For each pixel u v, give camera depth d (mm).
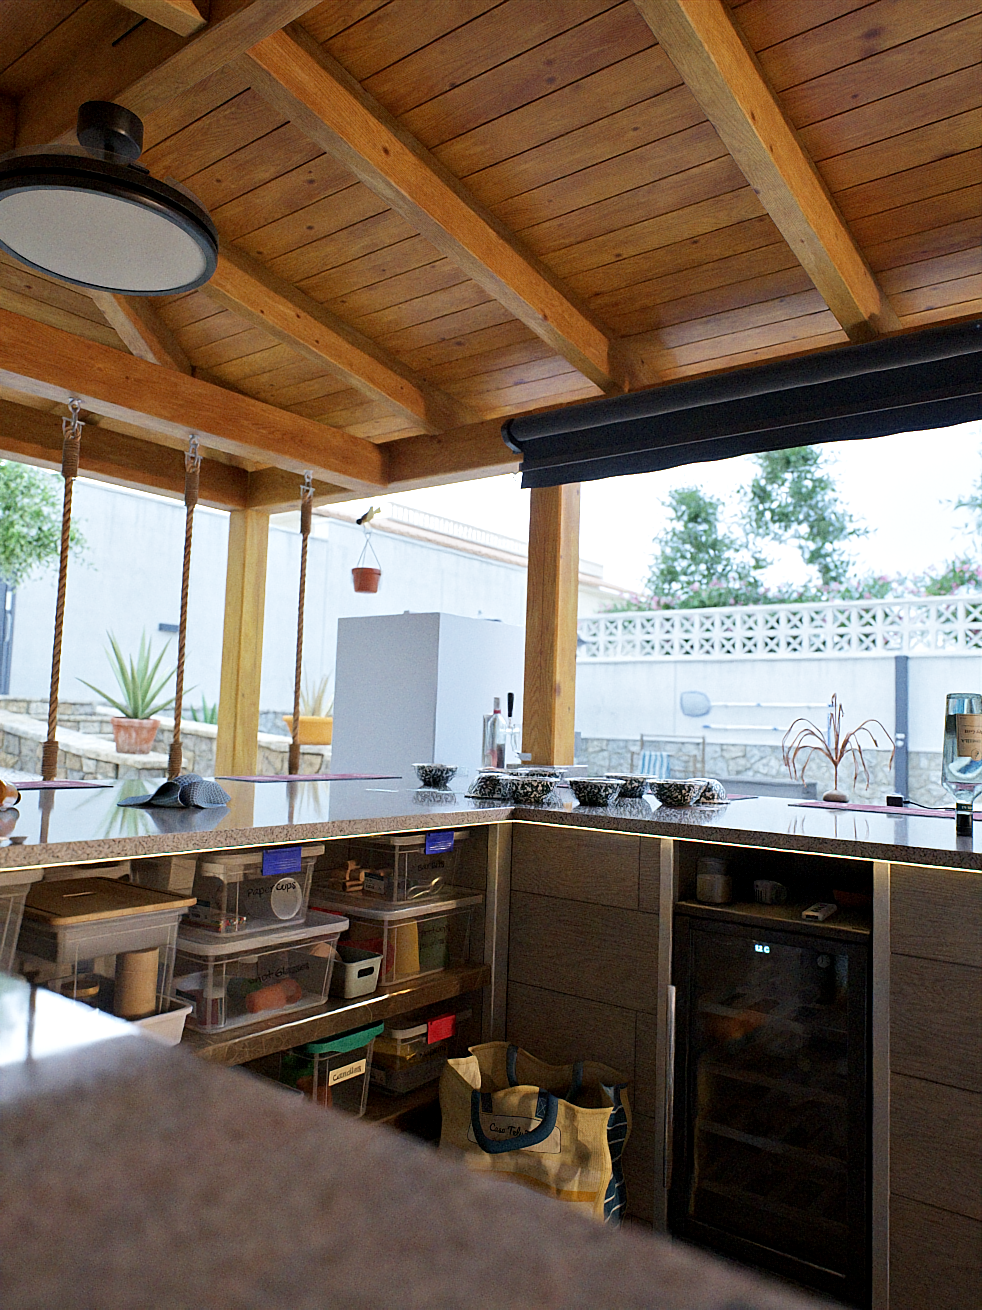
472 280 2916
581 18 1950
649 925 2036
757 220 2486
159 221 2023
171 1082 487
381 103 2249
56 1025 569
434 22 2005
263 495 4308
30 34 2120
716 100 1909
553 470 3262
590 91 2134
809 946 1822
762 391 2782
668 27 1756
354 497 4057
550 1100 1811
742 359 3169
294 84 2036
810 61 1983
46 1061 510
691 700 12670
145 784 2554
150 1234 344
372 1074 2065
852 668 11497
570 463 3218
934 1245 1651
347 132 2158
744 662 12351
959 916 1669
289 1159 406
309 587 13141
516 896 2255
